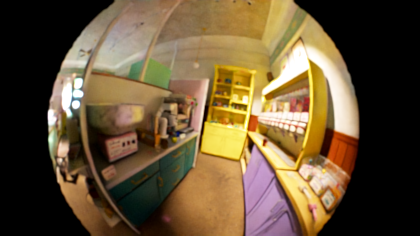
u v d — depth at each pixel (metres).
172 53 3.039
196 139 1.795
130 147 0.618
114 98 0.732
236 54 2.470
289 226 0.159
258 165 1.105
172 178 1.101
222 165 2.219
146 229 0.473
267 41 1.672
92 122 0.300
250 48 2.247
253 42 2.018
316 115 0.451
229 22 1.440
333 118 0.295
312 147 0.496
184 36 2.354
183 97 1.339
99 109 0.306
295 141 0.942
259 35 1.597
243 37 1.953
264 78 2.376
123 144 0.542
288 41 0.852
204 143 2.627
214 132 2.503
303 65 0.471
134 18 0.844
